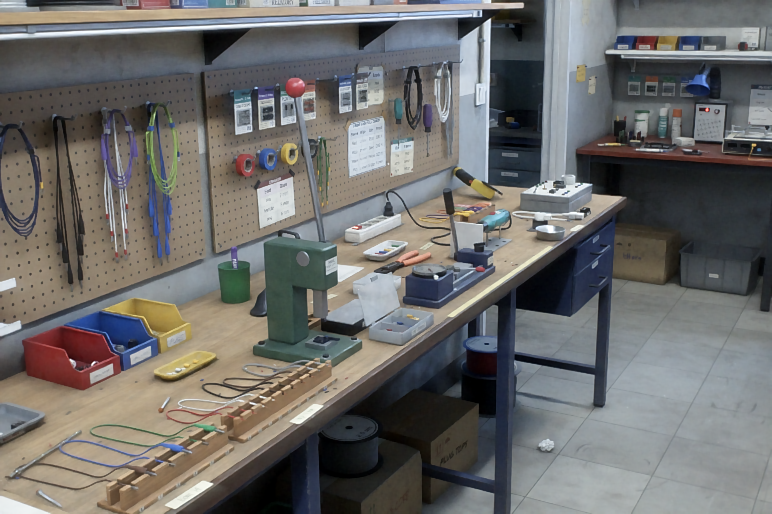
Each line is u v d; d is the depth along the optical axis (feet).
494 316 15.454
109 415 5.485
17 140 5.884
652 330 14.695
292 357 6.227
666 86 17.406
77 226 6.405
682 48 16.568
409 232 9.749
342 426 8.922
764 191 17.119
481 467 10.451
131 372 6.125
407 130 10.552
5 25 4.946
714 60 17.002
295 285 6.244
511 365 8.660
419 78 10.350
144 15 5.795
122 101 6.638
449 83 11.024
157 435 5.221
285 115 8.232
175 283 7.430
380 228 9.639
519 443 11.005
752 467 10.365
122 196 6.690
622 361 13.454
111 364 6.033
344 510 8.379
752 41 16.206
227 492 4.772
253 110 7.995
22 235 5.840
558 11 15.234
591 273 10.621
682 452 10.730
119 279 6.820
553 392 12.424
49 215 6.179
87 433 5.258
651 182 18.101
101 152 6.364
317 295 6.242
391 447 9.266
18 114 5.867
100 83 6.436
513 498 9.790
